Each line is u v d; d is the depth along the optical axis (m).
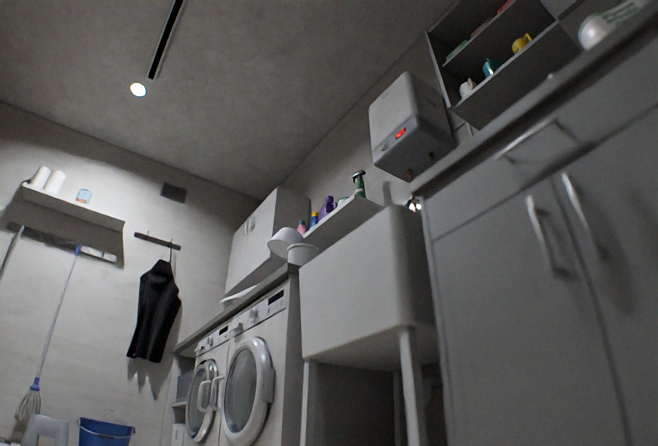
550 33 1.162
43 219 2.609
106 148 3.215
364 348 1.107
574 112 0.684
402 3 2.215
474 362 0.705
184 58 2.551
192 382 2.005
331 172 2.882
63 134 3.010
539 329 0.615
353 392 1.358
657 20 0.554
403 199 2.025
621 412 0.445
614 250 0.543
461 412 0.685
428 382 1.160
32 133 2.831
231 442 1.328
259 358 1.362
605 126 0.616
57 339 2.303
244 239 3.186
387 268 1.004
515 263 0.705
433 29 1.796
